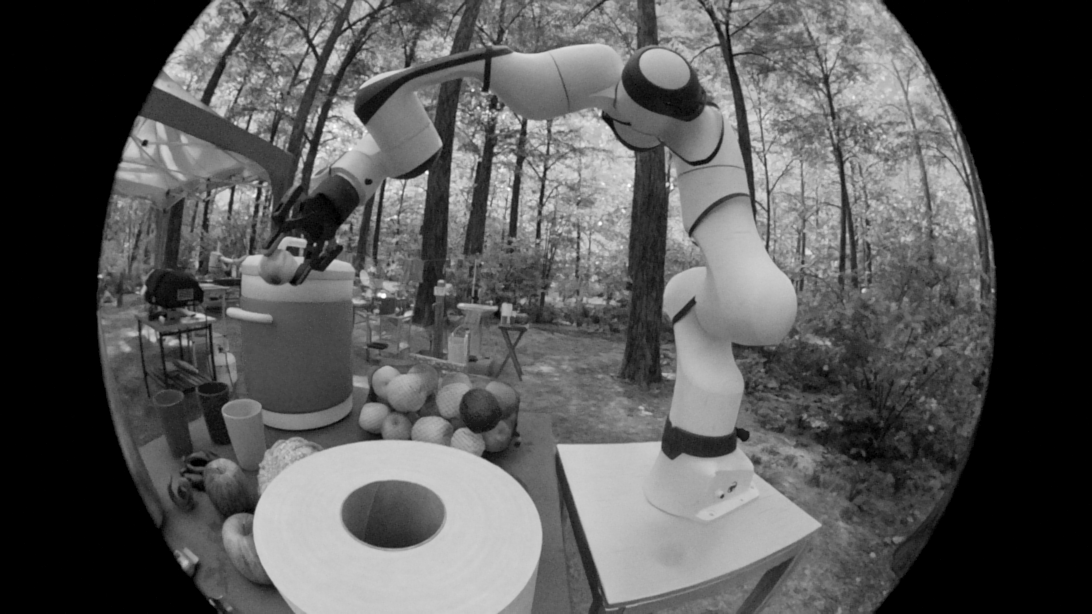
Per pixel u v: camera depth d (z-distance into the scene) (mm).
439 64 337
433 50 14954
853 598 372
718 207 365
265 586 126
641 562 293
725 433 385
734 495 401
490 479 136
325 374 497
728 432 388
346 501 96
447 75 352
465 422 469
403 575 69
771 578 304
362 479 114
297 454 253
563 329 8264
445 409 522
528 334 7034
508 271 9829
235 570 116
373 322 6149
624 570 281
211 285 2027
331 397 510
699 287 412
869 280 15309
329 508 88
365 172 413
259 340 406
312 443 286
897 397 1241
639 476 502
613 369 4476
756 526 327
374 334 5047
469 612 60
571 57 358
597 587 269
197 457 219
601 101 408
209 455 238
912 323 871
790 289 305
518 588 73
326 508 87
